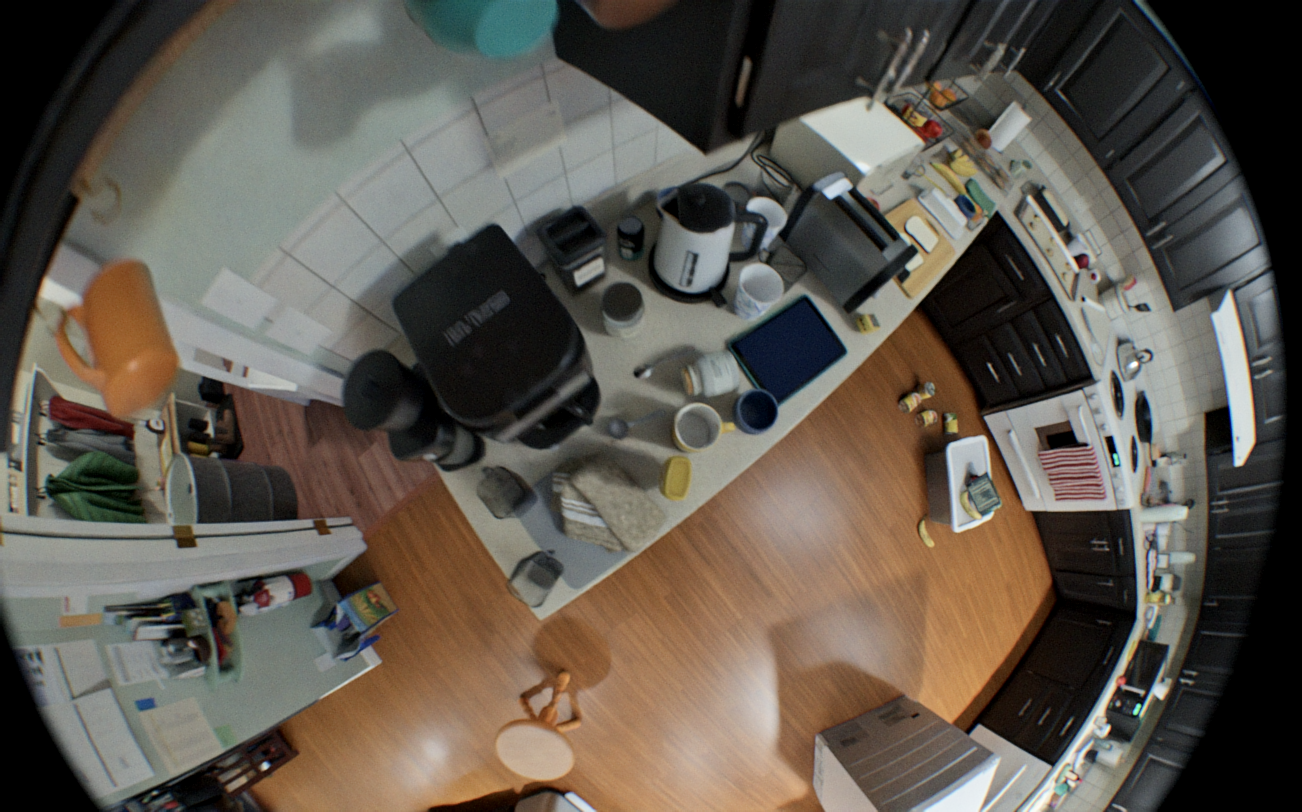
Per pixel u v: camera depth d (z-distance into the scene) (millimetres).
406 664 1473
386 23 202
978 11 168
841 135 672
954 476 1388
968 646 1392
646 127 618
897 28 202
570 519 685
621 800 1320
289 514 1542
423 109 340
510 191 576
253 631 886
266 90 168
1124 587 670
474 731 1407
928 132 885
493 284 439
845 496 1592
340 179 340
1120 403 732
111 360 80
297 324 459
